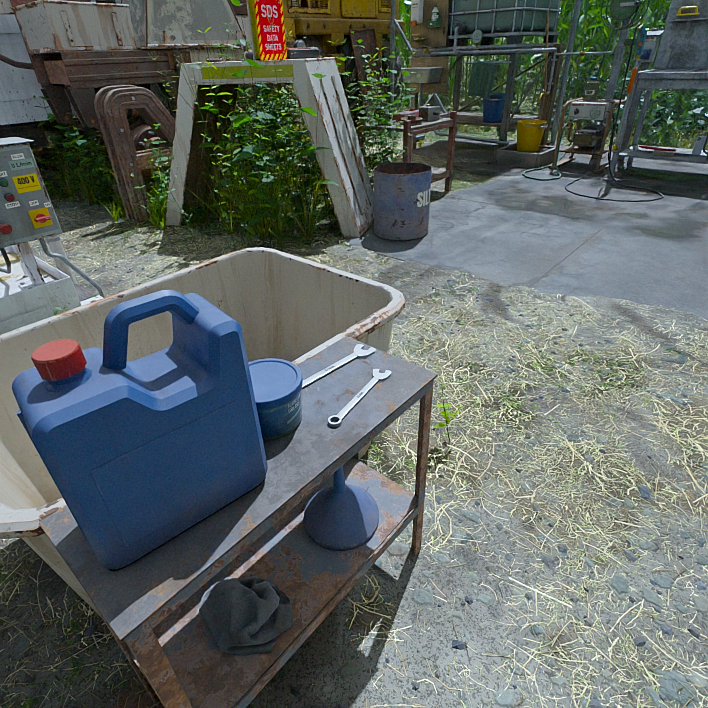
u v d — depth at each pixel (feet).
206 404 1.719
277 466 2.210
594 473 4.316
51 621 3.337
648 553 3.626
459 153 17.448
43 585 3.569
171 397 1.637
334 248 9.487
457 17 15.367
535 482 4.250
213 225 11.050
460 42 18.303
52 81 11.602
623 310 6.867
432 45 16.096
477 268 8.351
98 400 1.460
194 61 12.431
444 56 16.102
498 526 3.874
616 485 4.191
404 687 2.919
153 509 1.746
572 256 8.674
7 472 3.577
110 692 2.949
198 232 10.645
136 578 1.756
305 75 8.592
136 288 4.145
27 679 3.025
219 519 1.967
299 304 4.774
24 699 2.932
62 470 1.455
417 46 16.451
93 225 11.369
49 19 10.006
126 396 1.501
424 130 11.191
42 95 12.593
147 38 11.490
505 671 2.975
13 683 3.010
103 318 3.967
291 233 10.369
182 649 2.580
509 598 3.367
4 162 5.294
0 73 11.804
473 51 15.238
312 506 3.215
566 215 10.725
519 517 3.941
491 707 2.815
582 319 6.722
